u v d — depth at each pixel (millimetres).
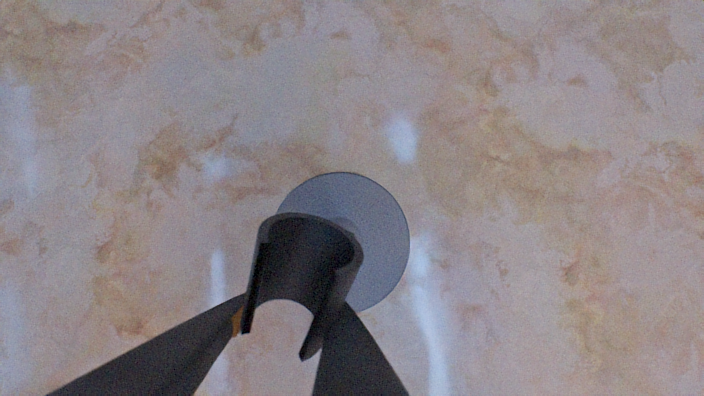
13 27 309
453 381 250
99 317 264
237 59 297
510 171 274
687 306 253
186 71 296
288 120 286
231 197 277
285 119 286
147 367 87
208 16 305
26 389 256
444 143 279
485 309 257
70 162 285
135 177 282
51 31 307
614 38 291
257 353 256
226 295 264
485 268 262
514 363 250
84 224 276
